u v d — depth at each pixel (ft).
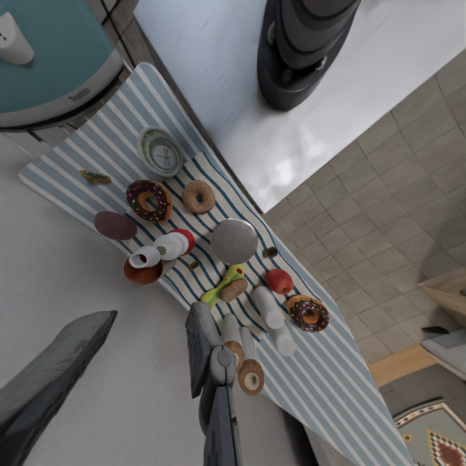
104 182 1.108
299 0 1.054
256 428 2.039
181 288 1.285
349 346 1.415
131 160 1.120
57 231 1.499
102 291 1.380
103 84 1.091
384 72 1.498
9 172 1.660
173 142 1.060
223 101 1.458
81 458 0.947
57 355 0.180
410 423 5.008
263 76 1.369
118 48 3.517
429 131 3.957
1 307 1.026
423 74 1.517
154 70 1.062
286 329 1.080
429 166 4.066
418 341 4.740
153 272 1.179
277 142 1.522
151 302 1.661
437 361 4.749
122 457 1.042
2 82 0.985
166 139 1.069
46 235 1.418
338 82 1.486
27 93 1.023
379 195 4.122
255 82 1.452
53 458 0.899
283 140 1.523
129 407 1.136
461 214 4.259
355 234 4.263
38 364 0.175
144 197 1.084
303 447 2.807
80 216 1.170
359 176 4.029
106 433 1.028
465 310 4.192
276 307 1.027
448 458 5.115
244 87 1.452
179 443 1.278
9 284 1.099
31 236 1.348
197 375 0.203
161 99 1.076
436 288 4.253
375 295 4.545
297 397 1.470
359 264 4.401
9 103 1.042
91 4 3.270
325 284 4.473
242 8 1.398
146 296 1.659
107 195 1.152
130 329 1.355
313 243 4.268
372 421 1.499
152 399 1.246
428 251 4.380
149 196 1.154
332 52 1.325
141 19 1.388
